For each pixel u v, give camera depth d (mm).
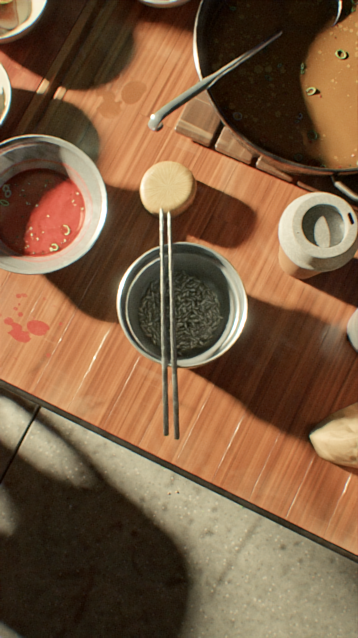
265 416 749
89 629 1412
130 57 816
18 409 1483
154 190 759
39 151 771
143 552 1436
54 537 1441
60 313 767
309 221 660
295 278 773
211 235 781
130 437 745
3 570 1430
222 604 1420
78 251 748
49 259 760
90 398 752
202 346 753
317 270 667
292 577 1429
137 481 1459
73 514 1448
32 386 754
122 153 797
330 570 1431
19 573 1430
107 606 1419
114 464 1465
